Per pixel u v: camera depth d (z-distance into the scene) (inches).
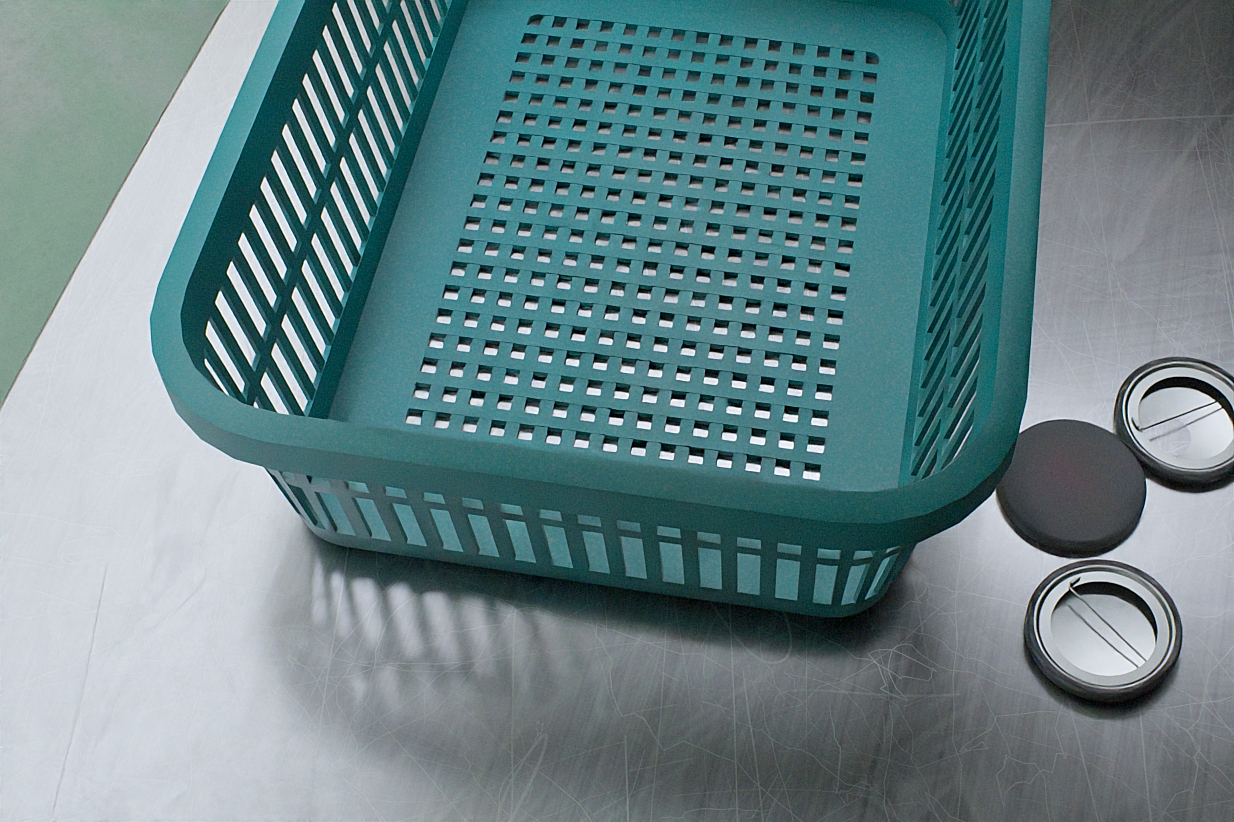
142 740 25.75
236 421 23.18
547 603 26.93
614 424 28.51
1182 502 27.71
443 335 29.56
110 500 28.01
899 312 29.60
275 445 23.08
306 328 27.90
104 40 45.63
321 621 26.80
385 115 30.51
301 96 27.41
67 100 44.47
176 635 26.69
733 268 30.18
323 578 27.20
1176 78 32.72
